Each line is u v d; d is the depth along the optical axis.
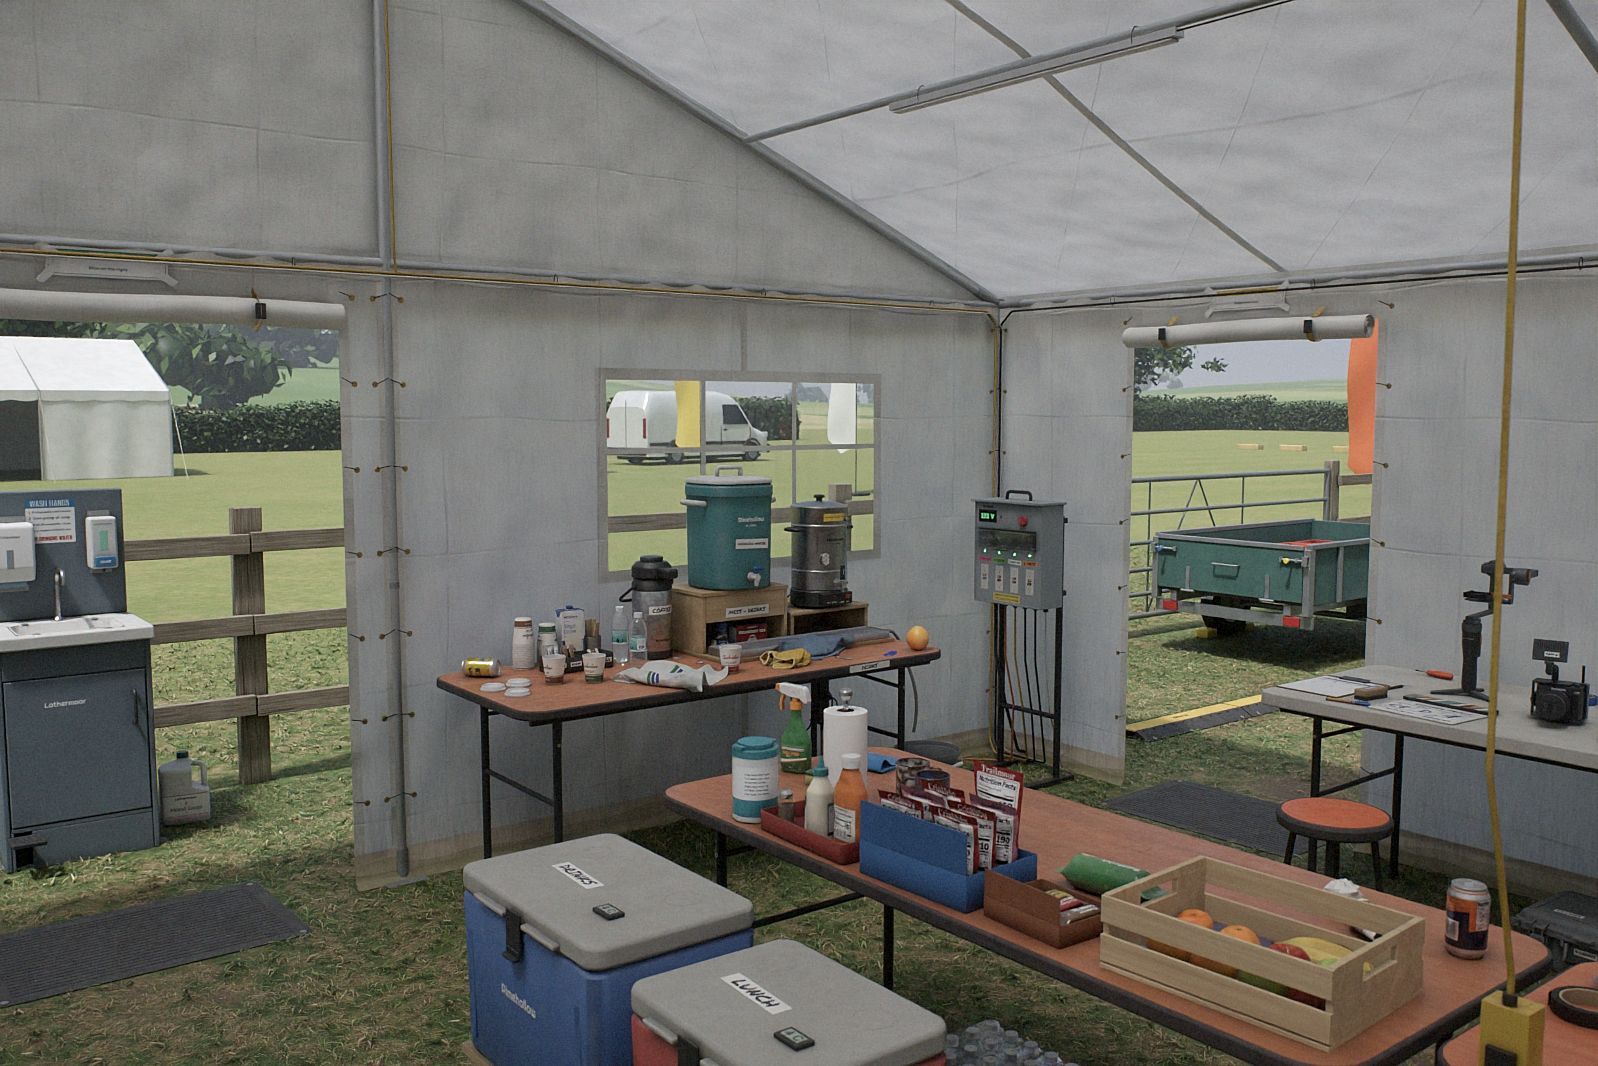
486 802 4.667
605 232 5.062
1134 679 8.174
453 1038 3.486
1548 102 3.638
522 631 4.720
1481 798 4.642
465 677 4.593
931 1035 2.118
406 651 4.659
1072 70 4.212
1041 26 4.026
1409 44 3.576
